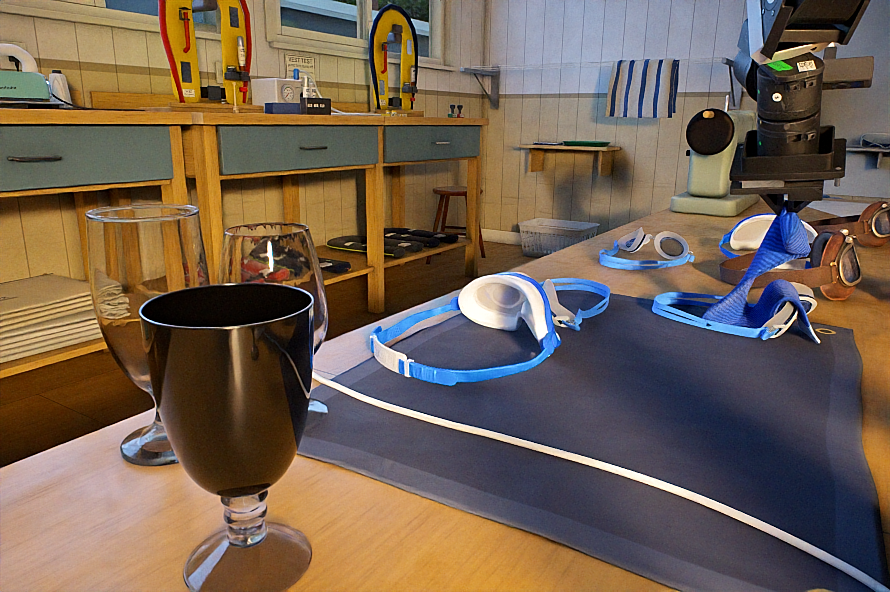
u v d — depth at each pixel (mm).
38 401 2035
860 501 437
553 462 484
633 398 599
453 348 724
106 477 458
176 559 374
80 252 2393
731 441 518
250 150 2215
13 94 1698
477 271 3732
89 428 1864
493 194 4749
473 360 688
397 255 3116
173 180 2007
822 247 1052
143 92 2501
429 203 4268
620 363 686
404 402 583
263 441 320
